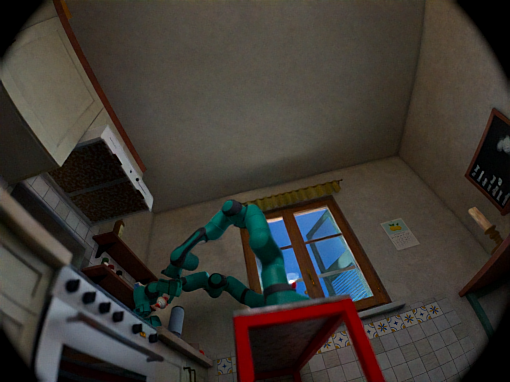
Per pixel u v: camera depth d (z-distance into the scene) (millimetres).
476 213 1431
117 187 1445
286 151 2478
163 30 1614
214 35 1692
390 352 1429
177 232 2515
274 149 2439
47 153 990
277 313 738
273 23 1692
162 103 1966
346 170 2718
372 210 2265
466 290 1482
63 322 565
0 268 454
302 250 2109
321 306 757
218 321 1800
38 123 949
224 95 2004
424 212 2132
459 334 1384
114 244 1686
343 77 2043
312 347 1065
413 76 2109
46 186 1305
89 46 1585
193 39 1687
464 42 1458
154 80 1834
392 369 1357
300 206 2530
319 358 1497
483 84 1427
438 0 1519
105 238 1632
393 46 1904
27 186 1118
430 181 2283
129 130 2071
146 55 1704
